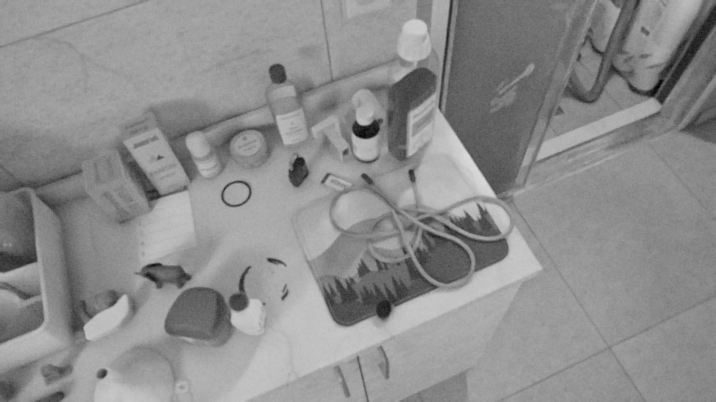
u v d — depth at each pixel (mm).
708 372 1611
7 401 816
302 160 975
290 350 851
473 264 898
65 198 1004
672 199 1914
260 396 830
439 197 974
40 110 850
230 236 960
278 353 850
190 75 915
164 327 830
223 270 927
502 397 1607
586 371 1632
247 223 972
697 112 2001
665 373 1616
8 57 758
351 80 1066
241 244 951
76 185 989
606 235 1857
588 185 1961
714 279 1757
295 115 965
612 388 1603
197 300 834
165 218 984
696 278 1762
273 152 1049
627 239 1845
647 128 2066
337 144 1008
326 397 1115
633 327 1692
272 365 841
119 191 914
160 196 1009
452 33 1120
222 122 1029
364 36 1005
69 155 948
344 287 896
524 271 898
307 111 1083
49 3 721
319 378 967
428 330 1005
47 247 894
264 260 933
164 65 877
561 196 1944
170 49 857
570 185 1965
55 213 1004
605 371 1629
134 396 785
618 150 2024
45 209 945
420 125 940
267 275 918
